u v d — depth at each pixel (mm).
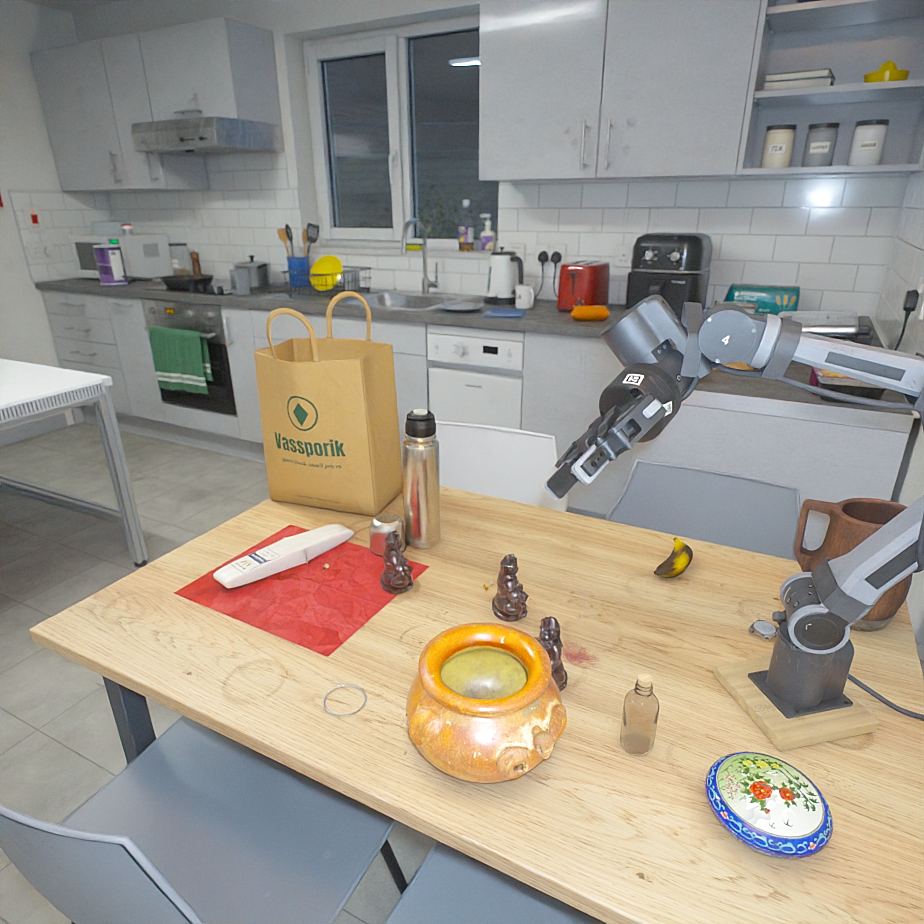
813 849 595
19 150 3619
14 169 3613
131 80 3294
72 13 3731
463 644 748
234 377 3314
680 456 1612
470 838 643
